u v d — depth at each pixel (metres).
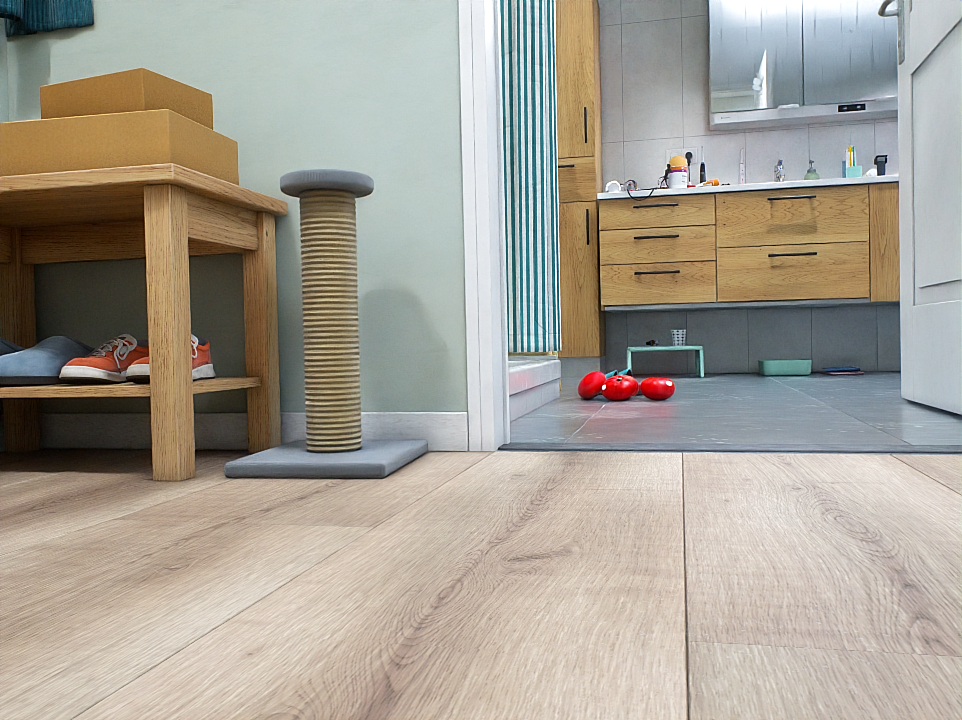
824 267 3.644
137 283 1.622
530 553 0.768
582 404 2.454
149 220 1.219
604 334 4.276
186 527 0.912
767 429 1.710
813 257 3.653
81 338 1.654
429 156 1.483
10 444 1.617
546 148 2.438
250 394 1.499
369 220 1.512
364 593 0.657
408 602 0.632
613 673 0.490
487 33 1.467
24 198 1.306
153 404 1.227
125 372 1.382
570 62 3.993
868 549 0.755
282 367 1.558
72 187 1.229
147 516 0.976
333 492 1.104
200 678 0.497
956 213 1.836
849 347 4.083
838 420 1.851
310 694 0.470
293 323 1.551
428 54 1.478
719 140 4.192
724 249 3.736
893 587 0.641
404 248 1.498
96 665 0.521
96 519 0.965
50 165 1.309
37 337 1.677
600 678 0.483
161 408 1.224
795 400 2.421
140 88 1.288
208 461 1.428
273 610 0.620
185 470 1.237
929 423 1.751
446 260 1.481
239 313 1.575
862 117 4.002
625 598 0.630
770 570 0.695
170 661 0.525
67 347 1.420
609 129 4.313
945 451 1.327
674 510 0.941
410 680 0.487
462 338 1.479
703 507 0.954
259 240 1.486
